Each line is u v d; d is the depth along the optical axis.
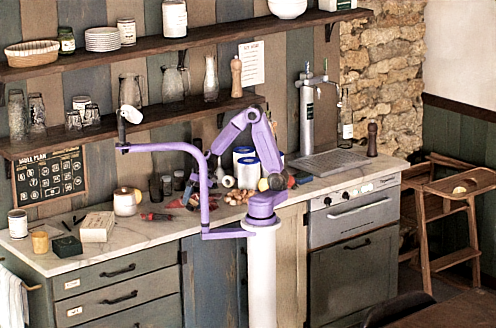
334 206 5.040
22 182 4.529
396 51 5.828
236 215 4.646
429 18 5.889
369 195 5.169
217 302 4.752
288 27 4.910
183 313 4.655
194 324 4.690
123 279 4.395
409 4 5.798
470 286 5.875
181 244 4.542
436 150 6.052
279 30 4.882
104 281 4.339
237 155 5.037
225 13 4.983
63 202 4.690
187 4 4.840
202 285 4.674
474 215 5.733
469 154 5.850
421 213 5.487
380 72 5.818
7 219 4.540
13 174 4.488
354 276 5.263
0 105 4.382
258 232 4.306
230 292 4.785
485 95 5.677
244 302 4.841
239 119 4.351
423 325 3.800
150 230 4.496
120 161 4.825
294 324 5.086
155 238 4.412
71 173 4.669
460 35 5.730
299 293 5.044
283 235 4.899
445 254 6.166
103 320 4.382
